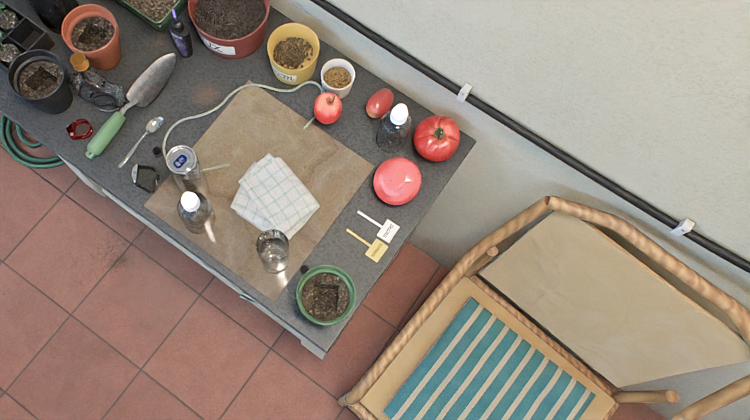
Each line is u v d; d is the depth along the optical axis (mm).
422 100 1264
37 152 2111
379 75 1290
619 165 1049
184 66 1300
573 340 1483
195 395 1896
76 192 2073
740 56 765
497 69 1041
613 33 838
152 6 1290
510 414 1458
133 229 2039
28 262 2008
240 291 1923
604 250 1183
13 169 2094
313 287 1101
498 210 1448
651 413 1888
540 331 1555
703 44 777
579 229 1190
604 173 1091
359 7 1144
